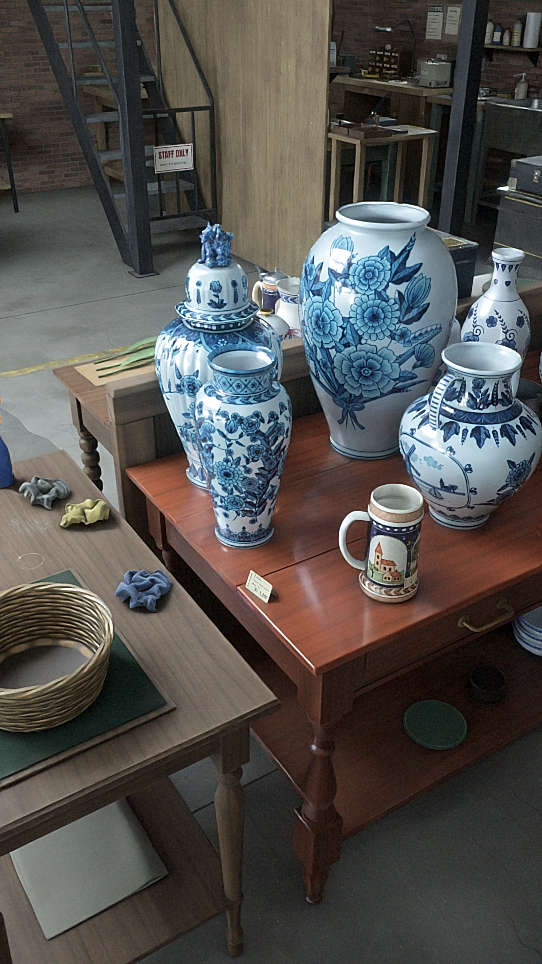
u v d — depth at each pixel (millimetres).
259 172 5274
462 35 4392
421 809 1985
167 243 6147
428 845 1903
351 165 4907
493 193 6742
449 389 1531
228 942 1679
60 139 7489
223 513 1555
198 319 1572
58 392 3949
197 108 5327
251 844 1903
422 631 1499
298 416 2082
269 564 1550
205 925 1740
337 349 1690
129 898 1579
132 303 5022
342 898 1793
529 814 1975
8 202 7214
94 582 1533
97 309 4929
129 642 1396
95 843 1672
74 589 1325
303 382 2040
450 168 4728
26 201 7250
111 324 4719
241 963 1673
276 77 4839
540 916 1761
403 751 1882
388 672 1507
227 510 1542
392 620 1417
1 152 7276
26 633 1358
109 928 1529
